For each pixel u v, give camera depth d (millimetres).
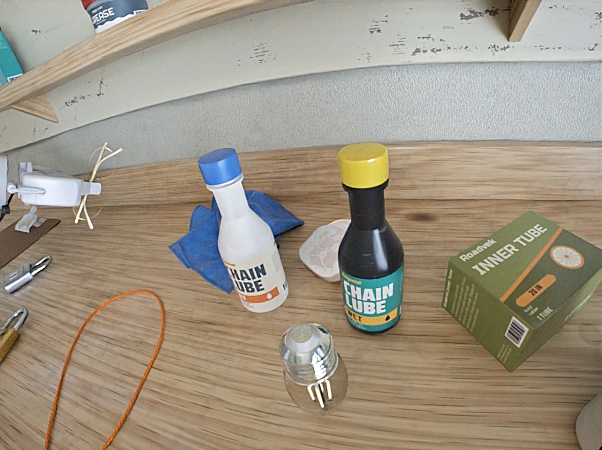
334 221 344
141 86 381
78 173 555
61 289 352
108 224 482
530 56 241
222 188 209
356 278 197
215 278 317
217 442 178
